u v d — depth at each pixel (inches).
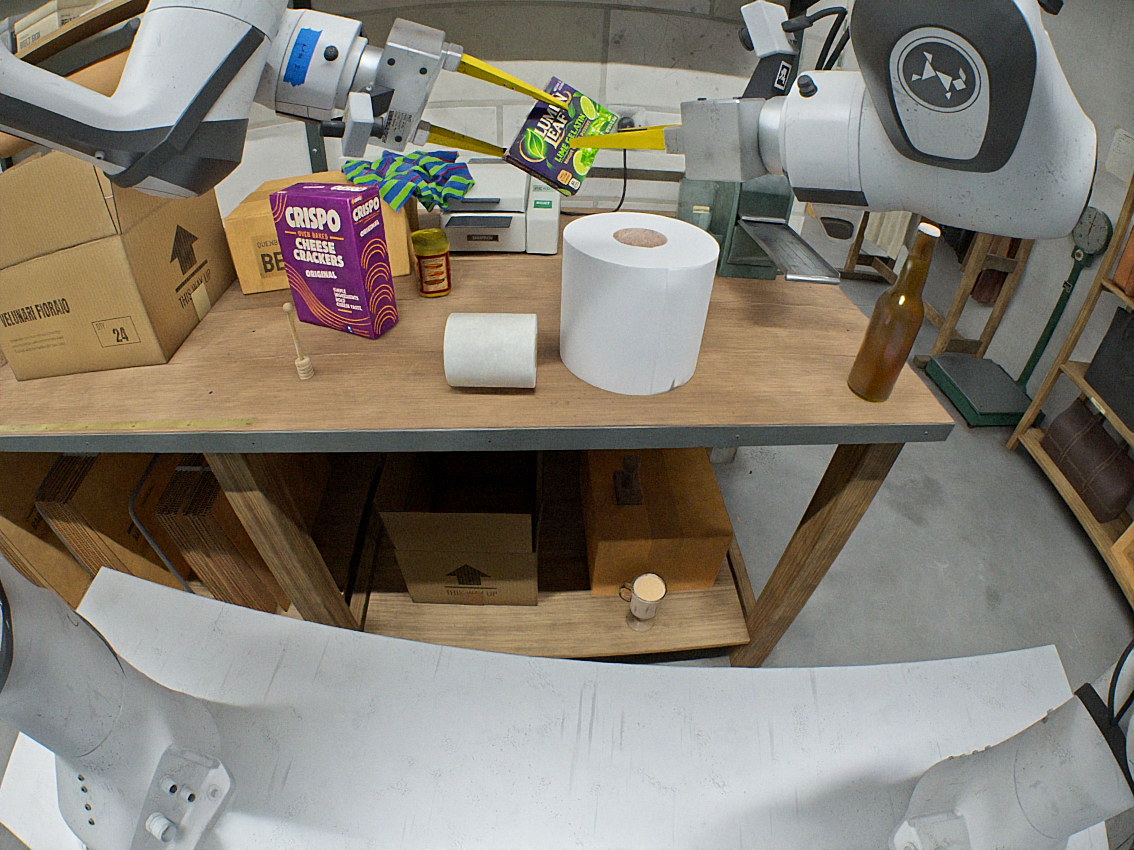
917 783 15.13
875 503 67.62
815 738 17.03
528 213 36.65
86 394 24.36
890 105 7.39
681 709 18.10
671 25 36.98
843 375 28.53
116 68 26.74
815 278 27.84
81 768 9.55
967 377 86.44
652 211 47.90
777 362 29.06
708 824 14.82
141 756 11.27
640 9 36.06
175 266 26.97
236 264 31.59
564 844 14.30
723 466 72.09
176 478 36.90
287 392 25.09
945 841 11.85
